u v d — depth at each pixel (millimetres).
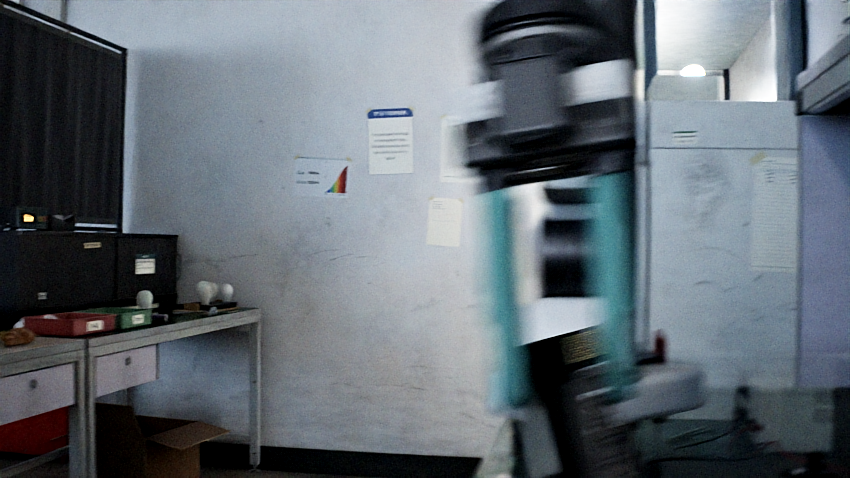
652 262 1823
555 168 463
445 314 4486
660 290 1820
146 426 4518
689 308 1809
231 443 4668
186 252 4721
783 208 1776
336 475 4555
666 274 1818
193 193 4717
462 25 4482
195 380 4708
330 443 4581
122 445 4033
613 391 413
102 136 4514
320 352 4593
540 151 445
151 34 4768
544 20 449
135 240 4202
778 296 1778
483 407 4450
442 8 4500
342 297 4576
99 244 3898
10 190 3767
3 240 3323
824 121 1657
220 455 4669
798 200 1680
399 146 4530
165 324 3585
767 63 3240
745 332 1789
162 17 4758
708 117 1805
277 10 4647
